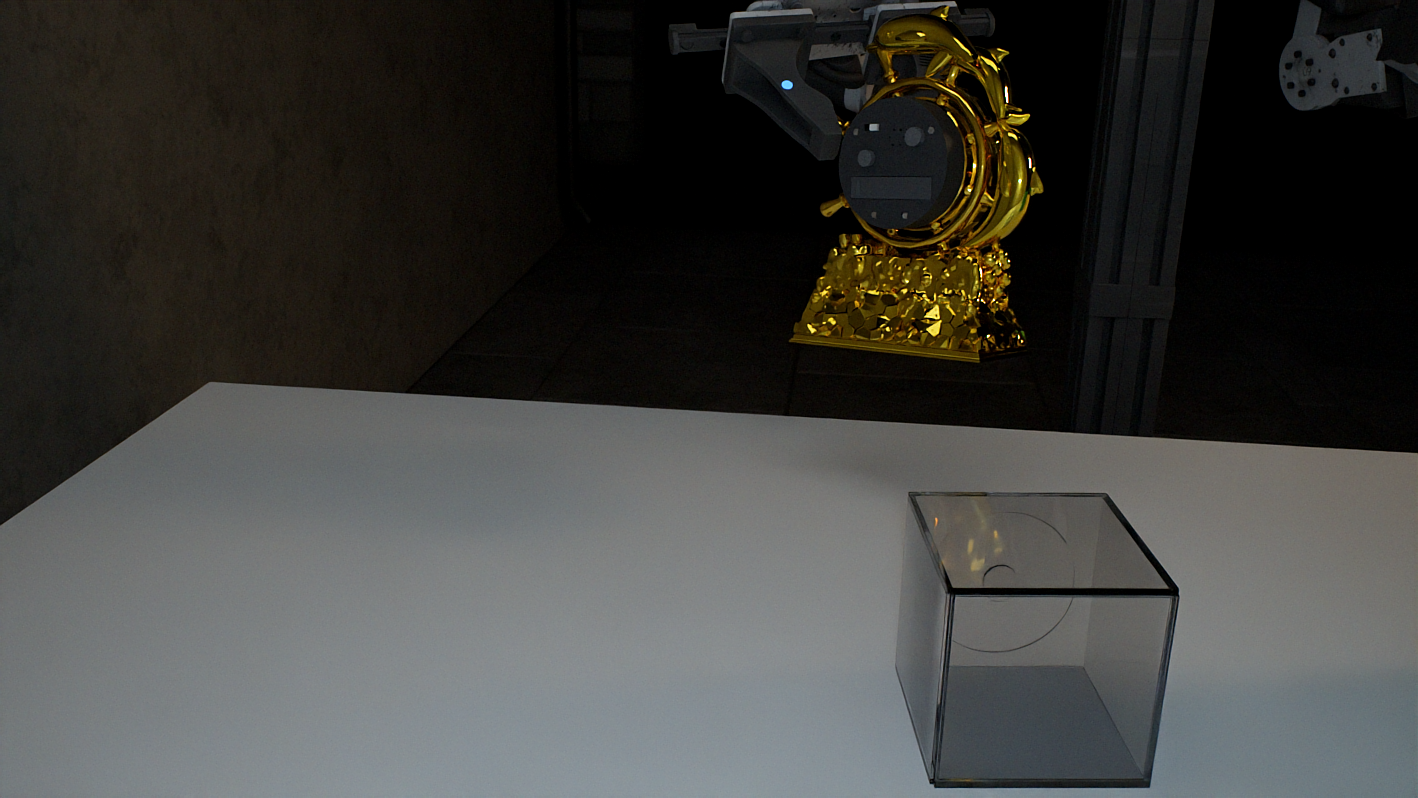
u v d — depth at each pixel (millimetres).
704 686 508
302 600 566
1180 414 3043
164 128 1974
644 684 508
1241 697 506
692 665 522
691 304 3852
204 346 2134
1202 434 2925
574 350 3423
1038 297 3985
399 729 478
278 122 2355
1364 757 471
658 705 495
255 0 2241
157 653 524
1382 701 505
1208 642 545
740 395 3119
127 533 624
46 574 585
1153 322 1001
